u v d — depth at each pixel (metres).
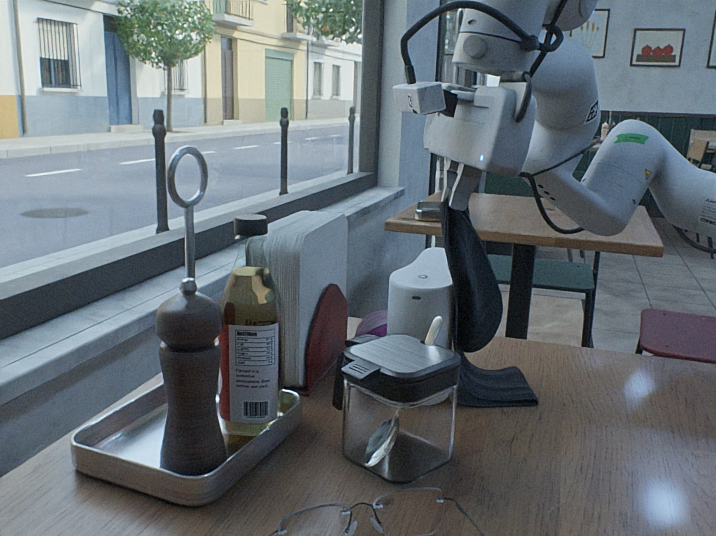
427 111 0.621
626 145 0.934
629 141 0.934
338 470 0.569
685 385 0.766
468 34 0.640
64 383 0.827
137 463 0.518
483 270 0.721
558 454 0.607
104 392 0.903
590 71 0.813
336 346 0.793
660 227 6.087
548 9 0.658
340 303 0.791
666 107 6.378
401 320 0.677
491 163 0.589
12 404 0.749
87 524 0.487
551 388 0.746
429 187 2.850
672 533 0.500
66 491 0.526
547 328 3.249
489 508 0.523
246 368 0.588
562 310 3.539
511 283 1.973
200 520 0.496
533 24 0.631
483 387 0.729
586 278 2.399
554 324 3.311
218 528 0.488
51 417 0.811
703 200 0.904
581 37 6.458
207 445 0.525
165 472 0.507
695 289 4.056
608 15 6.335
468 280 0.665
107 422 0.593
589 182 0.942
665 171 0.943
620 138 0.943
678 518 0.518
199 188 0.561
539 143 0.893
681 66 6.264
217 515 0.503
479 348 0.752
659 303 3.741
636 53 6.348
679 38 6.214
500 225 1.711
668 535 0.497
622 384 0.763
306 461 0.581
